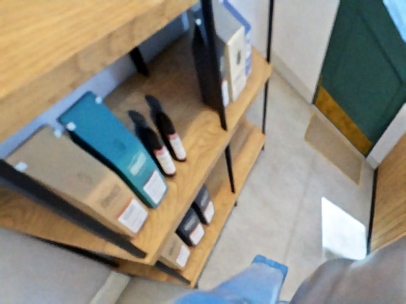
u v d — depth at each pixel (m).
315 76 1.650
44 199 0.251
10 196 0.378
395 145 2.063
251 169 1.297
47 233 0.398
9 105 0.192
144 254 0.480
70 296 0.591
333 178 1.870
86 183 0.336
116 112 0.512
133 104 0.540
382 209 1.885
